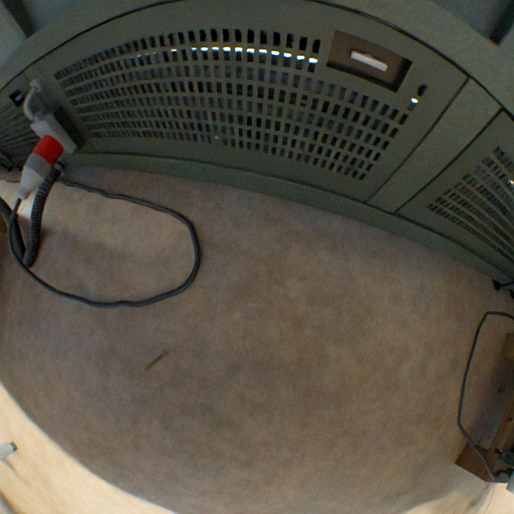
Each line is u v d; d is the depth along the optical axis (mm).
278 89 190
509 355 272
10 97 151
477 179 168
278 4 90
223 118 517
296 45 132
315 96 185
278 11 98
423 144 180
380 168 250
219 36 134
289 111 304
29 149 366
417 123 159
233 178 377
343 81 155
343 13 81
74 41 103
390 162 233
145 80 196
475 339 334
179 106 239
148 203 431
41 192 372
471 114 101
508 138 82
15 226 361
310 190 348
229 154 322
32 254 377
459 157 162
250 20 112
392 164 234
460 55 54
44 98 192
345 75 147
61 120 242
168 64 172
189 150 331
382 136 201
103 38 116
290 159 297
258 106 309
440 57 72
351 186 310
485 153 126
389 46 94
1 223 367
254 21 113
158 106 242
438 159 186
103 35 111
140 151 359
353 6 69
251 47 144
